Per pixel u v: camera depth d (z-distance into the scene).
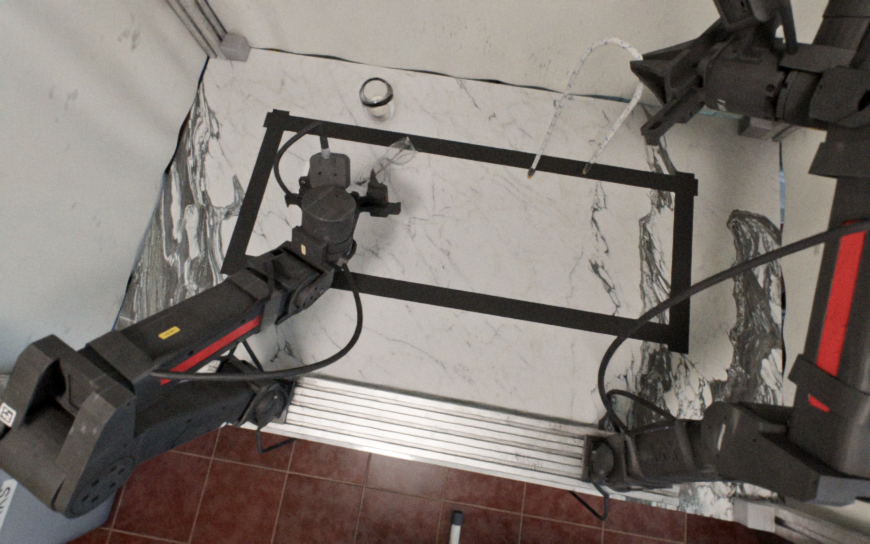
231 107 0.869
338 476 1.375
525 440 0.686
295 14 0.798
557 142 0.844
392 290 0.776
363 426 0.694
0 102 0.531
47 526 1.121
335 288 0.778
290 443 1.400
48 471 0.309
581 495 1.356
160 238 0.804
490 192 0.820
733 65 0.350
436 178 0.828
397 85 0.878
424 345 0.753
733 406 0.333
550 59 0.798
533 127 0.853
